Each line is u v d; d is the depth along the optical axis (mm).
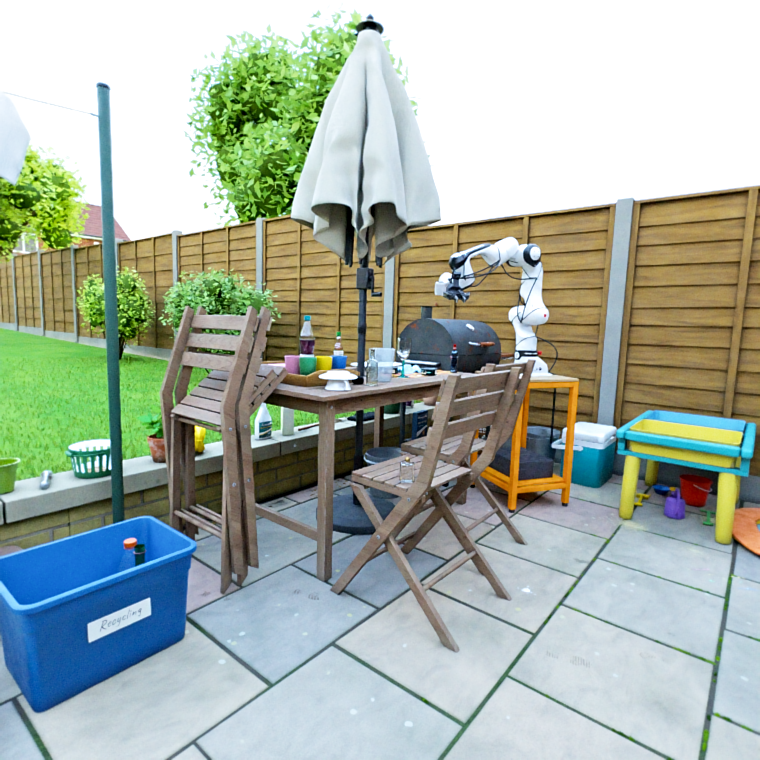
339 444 3023
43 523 1787
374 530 2236
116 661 1297
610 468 3136
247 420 1675
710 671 1392
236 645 1438
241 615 1584
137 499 2054
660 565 2011
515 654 1439
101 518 1950
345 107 2044
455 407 1466
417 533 1992
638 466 2450
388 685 1300
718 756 1111
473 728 1167
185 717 1174
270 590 1736
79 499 1850
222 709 1201
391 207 2129
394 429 3468
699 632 1568
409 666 1373
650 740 1150
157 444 2129
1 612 1259
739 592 1822
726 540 2218
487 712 1217
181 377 1912
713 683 1347
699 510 2650
